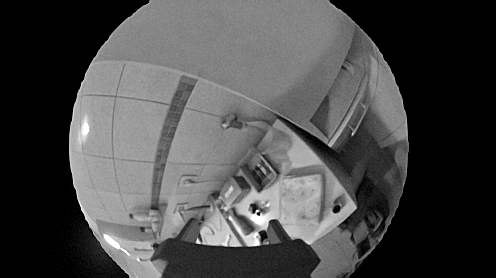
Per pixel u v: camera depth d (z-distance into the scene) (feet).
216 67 0.220
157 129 1.326
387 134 1.266
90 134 0.685
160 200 2.176
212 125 1.729
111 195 1.347
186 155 1.827
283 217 1.550
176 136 1.539
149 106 1.102
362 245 0.764
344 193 1.150
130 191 1.599
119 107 0.867
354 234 1.194
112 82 0.643
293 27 0.203
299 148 1.681
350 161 3.021
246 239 2.118
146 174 1.616
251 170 2.203
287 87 0.346
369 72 0.751
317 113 1.404
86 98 0.419
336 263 2.121
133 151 1.280
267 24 0.183
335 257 2.339
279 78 0.310
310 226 1.385
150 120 1.206
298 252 0.184
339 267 1.848
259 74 0.276
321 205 1.269
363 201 2.045
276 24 0.188
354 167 2.888
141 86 0.911
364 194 2.077
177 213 2.784
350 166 3.002
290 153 1.769
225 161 2.389
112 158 1.104
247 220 2.162
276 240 0.317
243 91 0.289
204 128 1.693
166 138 1.477
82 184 0.682
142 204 1.961
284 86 0.338
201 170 2.217
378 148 2.199
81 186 0.650
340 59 0.365
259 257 0.189
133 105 0.974
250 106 1.835
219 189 2.995
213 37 0.171
